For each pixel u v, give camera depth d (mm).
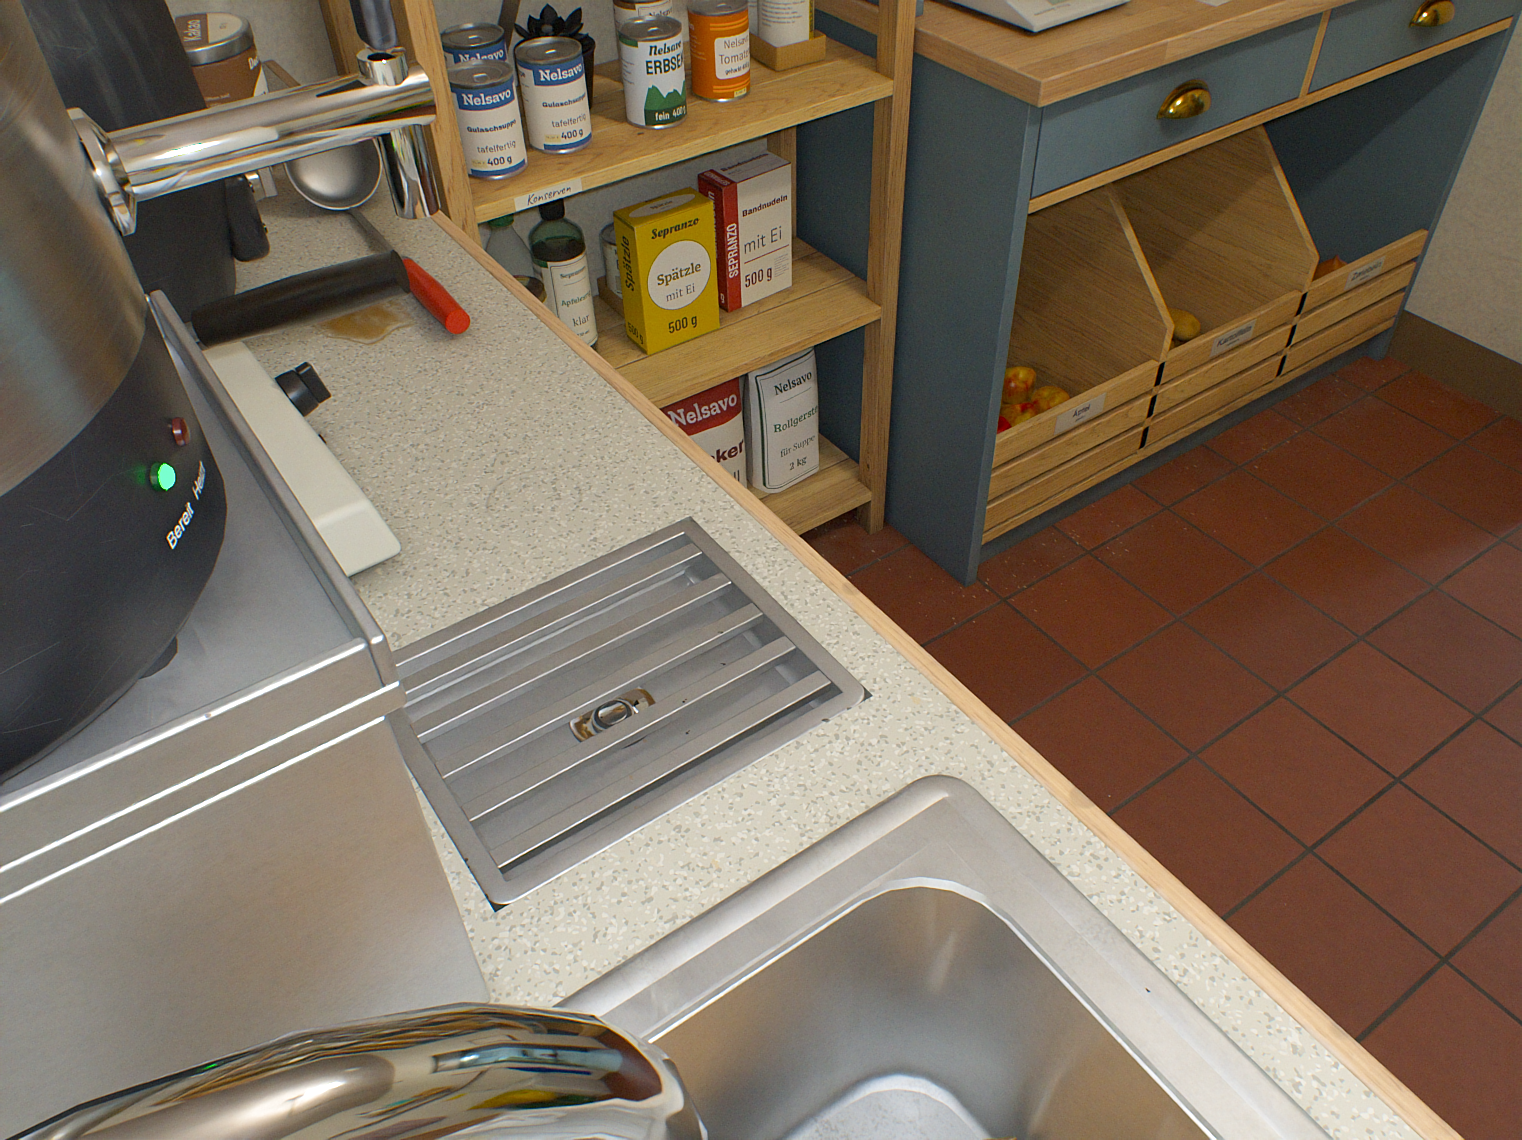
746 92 1530
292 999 450
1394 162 2275
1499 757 1728
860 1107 662
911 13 1517
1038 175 1526
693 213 1617
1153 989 526
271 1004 444
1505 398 2321
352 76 406
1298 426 2319
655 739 675
